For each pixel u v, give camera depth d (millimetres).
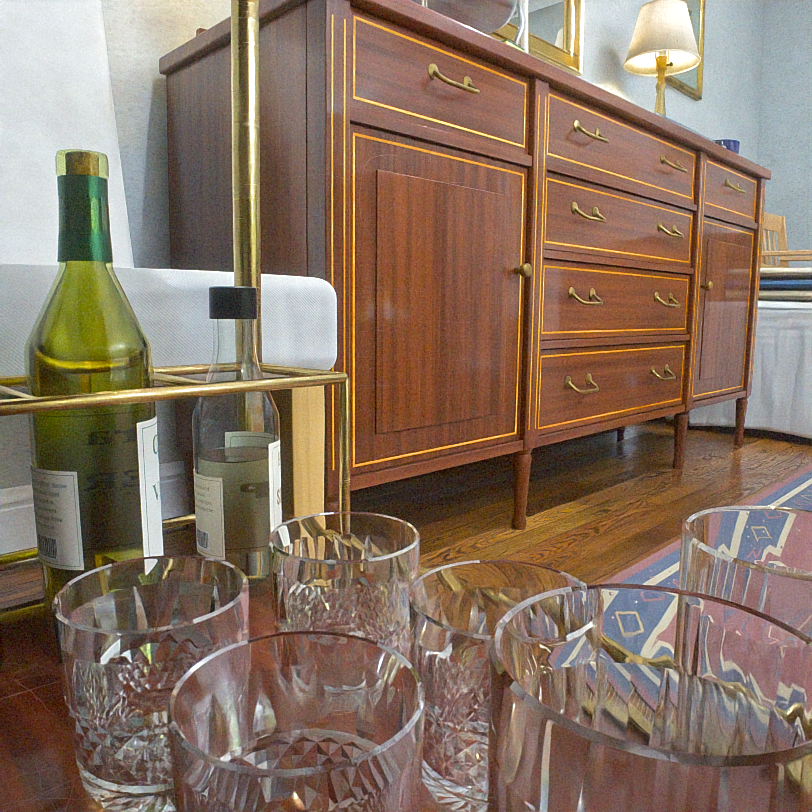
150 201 1272
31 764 301
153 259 1290
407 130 1037
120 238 1000
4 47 921
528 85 1247
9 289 482
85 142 983
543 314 1359
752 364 2228
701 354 1937
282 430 696
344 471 484
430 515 1480
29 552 455
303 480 699
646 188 1606
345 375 474
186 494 1377
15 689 362
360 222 1003
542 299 1330
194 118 1178
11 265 496
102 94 1013
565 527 1404
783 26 3274
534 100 1248
